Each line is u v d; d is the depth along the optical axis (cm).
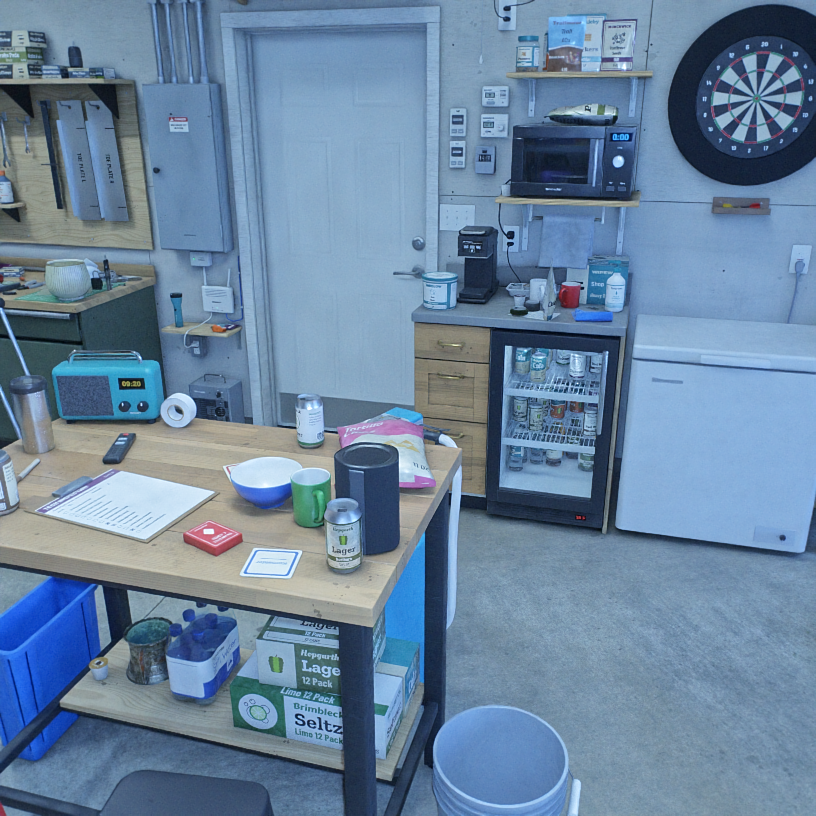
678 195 342.5
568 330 312.9
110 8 382.4
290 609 138.0
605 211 352.9
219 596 141.5
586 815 208.8
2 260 445.9
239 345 427.1
